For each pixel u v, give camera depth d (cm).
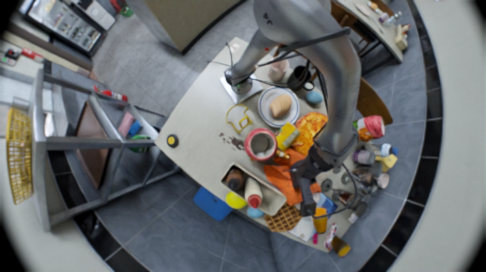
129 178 64.6
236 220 109.1
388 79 75.6
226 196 47.3
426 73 34.0
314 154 26.2
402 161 40.7
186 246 52.1
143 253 32.1
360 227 43.6
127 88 132.4
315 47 9.3
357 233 42.6
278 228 48.6
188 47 131.5
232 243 75.8
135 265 24.5
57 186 17.7
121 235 31.3
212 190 51.8
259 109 52.9
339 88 11.2
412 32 46.0
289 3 7.5
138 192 61.8
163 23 81.1
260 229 115.6
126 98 128.7
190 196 100.3
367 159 41.9
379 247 26.7
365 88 52.7
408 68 52.1
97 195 34.1
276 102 48.9
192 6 90.8
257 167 52.7
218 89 55.3
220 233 79.8
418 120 37.5
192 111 54.5
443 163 16.7
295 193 44.4
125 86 132.7
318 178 52.2
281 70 55.1
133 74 134.1
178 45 115.9
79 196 26.1
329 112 15.3
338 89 11.4
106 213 33.4
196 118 54.3
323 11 7.3
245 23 139.3
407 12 49.1
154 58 135.6
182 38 113.4
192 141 53.5
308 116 52.7
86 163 35.0
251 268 59.0
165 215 63.0
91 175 34.3
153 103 130.4
